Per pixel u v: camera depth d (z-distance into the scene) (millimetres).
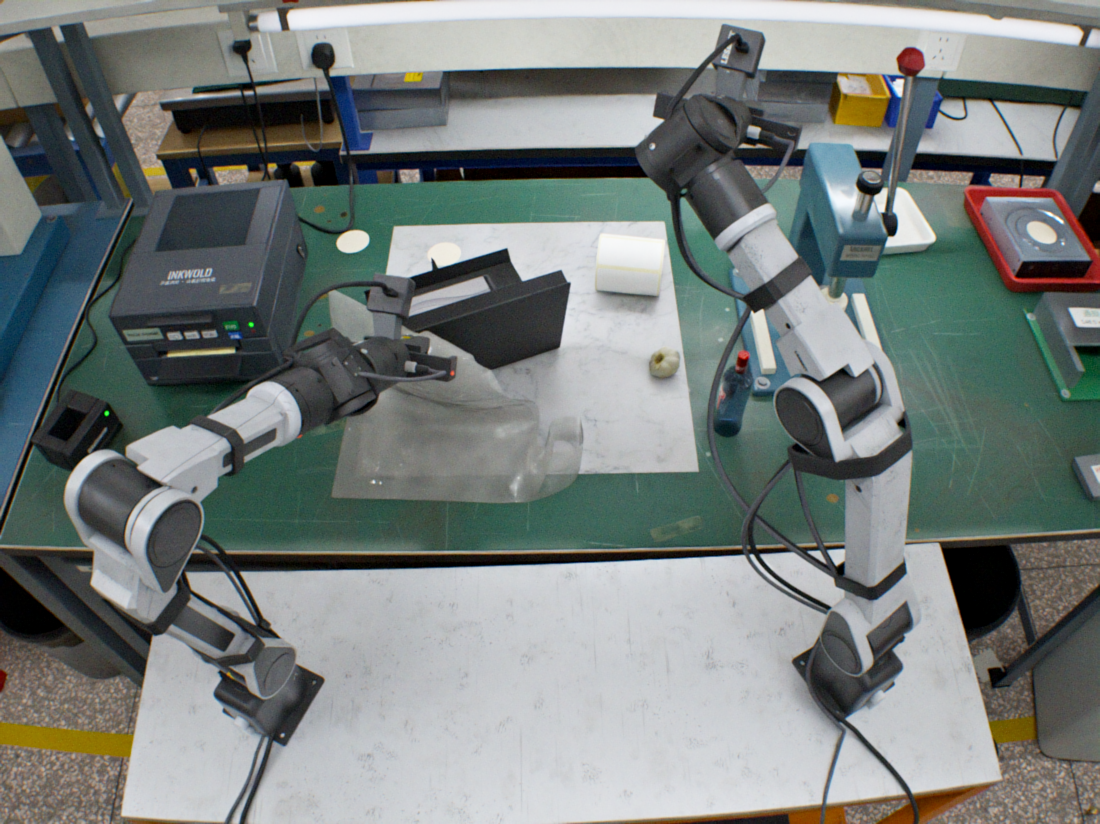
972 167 1657
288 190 1294
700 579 1025
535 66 1358
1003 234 1388
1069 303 1259
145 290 1147
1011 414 1200
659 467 1155
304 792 877
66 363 1292
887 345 1283
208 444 657
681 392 1232
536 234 1438
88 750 1644
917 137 1487
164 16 1295
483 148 1610
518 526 1106
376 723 924
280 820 858
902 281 1367
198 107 1771
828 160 1130
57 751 1640
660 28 1301
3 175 1308
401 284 910
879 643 821
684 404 1218
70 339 1325
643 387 1238
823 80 1594
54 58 1247
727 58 783
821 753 893
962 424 1191
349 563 1153
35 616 1676
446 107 1682
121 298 1139
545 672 959
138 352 1185
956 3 1004
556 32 1308
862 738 891
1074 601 1809
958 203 1490
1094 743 1466
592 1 1043
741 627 986
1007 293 1351
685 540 1090
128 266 1181
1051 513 1097
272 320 1200
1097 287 1338
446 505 1126
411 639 985
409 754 903
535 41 1320
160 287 1150
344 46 1316
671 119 709
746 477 1145
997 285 1362
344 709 934
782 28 1295
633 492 1134
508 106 1691
